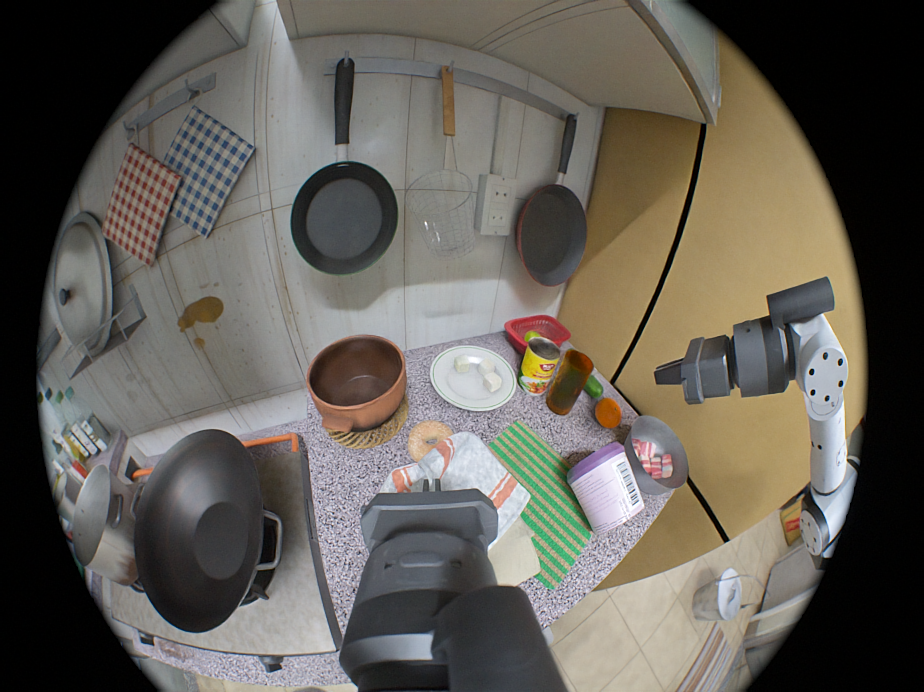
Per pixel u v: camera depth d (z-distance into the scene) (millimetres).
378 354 490
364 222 379
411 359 599
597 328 649
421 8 107
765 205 123
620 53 111
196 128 117
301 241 328
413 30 160
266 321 413
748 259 204
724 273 267
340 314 488
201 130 126
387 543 121
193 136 122
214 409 447
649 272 448
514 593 65
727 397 305
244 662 151
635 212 427
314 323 471
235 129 171
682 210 312
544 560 296
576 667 532
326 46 145
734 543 736
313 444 406
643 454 410
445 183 403
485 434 465
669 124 233
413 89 258
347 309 489
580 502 331
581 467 328
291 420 594
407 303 545
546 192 479
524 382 541
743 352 141
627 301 532
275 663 156
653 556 485
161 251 201
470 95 292
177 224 199
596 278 608
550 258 587
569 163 449
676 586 700
